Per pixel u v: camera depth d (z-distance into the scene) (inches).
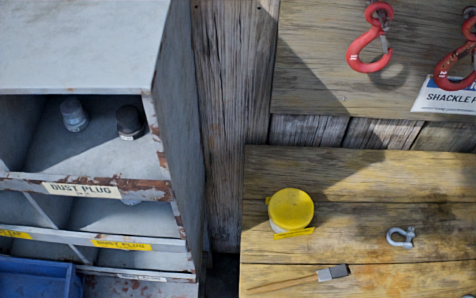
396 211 37.09
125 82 16.53
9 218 32.83
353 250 35.07
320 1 26.02
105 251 40.92
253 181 38.73
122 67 16.97
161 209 33.80
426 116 35.37
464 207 37.24
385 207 37.33
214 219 58.17
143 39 17.92
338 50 29.57
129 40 17.88
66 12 19.11
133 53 17.44
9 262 37.14
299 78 32.25
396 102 34.03
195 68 32.42
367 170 39.47
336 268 33.74
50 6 19.44
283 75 32.05
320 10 26.64
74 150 26.02
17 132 24.29
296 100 34.46
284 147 40.80
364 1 25.74
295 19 27.41
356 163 39.88
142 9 19.10
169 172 22.74
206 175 47.98
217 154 44.22
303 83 32.71
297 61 30.73
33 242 41.04
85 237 30.79
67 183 23.33
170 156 22.72
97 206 33.79
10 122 23.33
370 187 38.47
